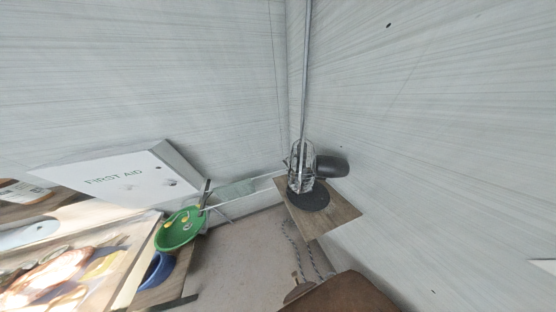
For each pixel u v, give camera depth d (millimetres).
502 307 197
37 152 448
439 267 262
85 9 305
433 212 238
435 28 165
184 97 494
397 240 335
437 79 178
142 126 509
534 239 152
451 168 196
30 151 440
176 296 794
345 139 381
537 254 154
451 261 239
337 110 370
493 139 154
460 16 146
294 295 536
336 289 501
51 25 304
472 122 164
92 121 445
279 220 1419
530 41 119
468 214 196
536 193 141
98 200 660
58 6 291
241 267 1057
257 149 823
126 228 781
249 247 1192
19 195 415
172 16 357
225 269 1054
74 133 450
